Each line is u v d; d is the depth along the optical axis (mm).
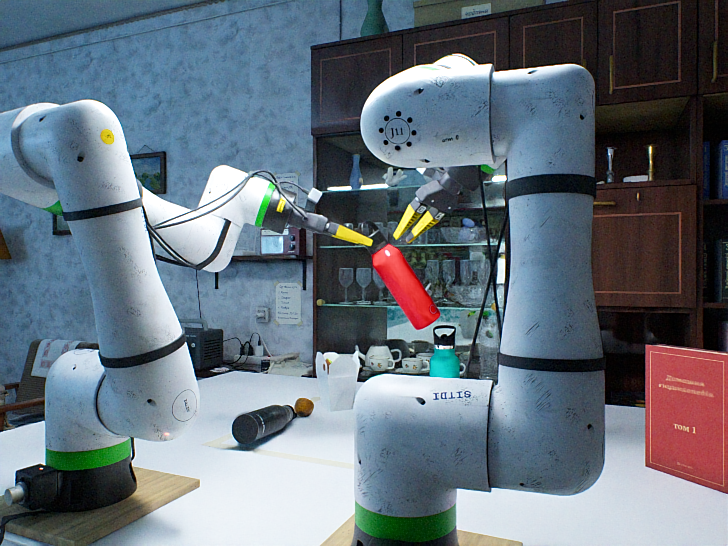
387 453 674
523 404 639
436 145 695
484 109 659
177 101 3098
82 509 905
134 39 3218
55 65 3468
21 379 3270
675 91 1765
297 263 2805
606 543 832
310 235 2776
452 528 701
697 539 844
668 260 1773
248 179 1205
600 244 1850
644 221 1799
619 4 1827
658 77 1783
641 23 1802
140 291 801
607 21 1841
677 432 1097
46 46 3498
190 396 864
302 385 1979
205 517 919
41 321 3519
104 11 3147
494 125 671
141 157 3173
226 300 2972
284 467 1153
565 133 641
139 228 800
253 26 2904
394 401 689
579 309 635
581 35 1871
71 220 759
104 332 802
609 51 1839
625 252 1821
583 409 622
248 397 1791
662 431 1124
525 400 637
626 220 1819
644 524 894
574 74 650
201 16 3033
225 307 2975
